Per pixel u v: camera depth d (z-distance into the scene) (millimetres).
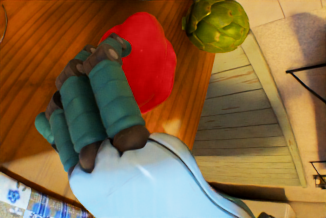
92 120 73
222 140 852
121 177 61
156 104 177
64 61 166
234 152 928
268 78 440
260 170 1044
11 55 130
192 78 313
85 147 69
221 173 1313
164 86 171
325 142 611
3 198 105
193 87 312
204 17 256
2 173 113
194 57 325
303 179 941
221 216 68
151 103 172
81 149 70
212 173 1378
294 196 1391
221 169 1231
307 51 355
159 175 60
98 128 73
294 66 403
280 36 354
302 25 312
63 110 88
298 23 312
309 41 333
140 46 145
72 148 80
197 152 1081
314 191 1145
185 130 285
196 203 64
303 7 275
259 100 543
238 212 72
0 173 111
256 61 411
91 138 69
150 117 239
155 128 243
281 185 1189
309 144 661
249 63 441
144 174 59
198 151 1063
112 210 68
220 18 247
